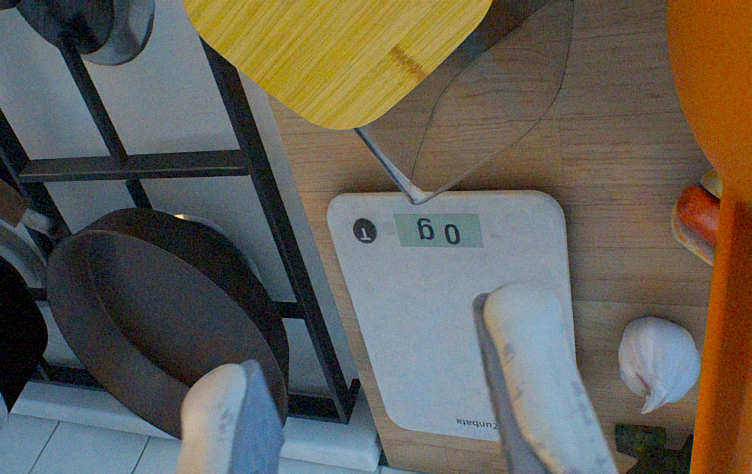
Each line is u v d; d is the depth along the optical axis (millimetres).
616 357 505
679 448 540
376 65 279
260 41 268
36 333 732
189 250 541
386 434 663
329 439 695
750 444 232
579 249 459
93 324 682
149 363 719
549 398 91
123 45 539
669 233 429
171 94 557
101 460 811
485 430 577
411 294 510
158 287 636
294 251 571
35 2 511
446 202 449
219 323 637
